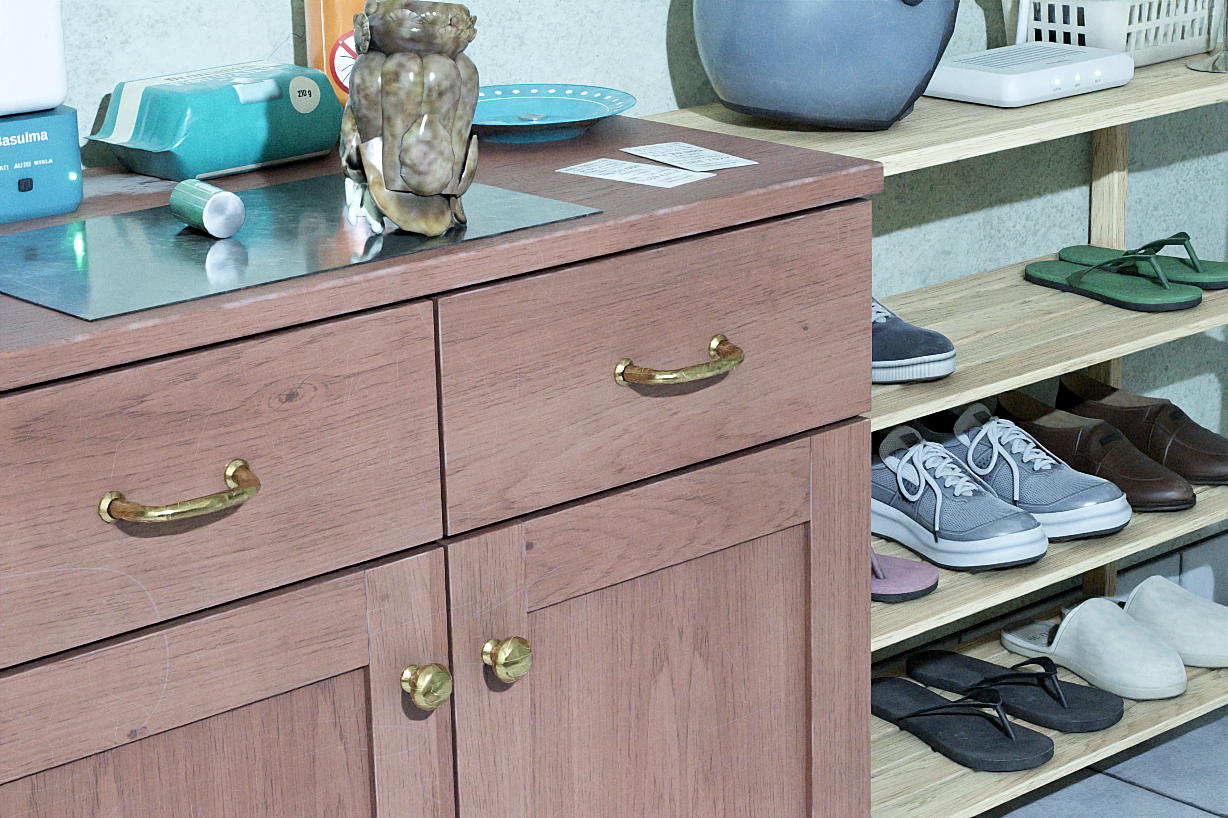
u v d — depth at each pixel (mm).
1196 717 3183
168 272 1910
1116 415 3063
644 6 2661
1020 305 2899
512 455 2027
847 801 2353
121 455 1804
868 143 2511
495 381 2002
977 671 3026
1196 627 3055
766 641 2259
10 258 1962
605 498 2098
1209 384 3387
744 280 2150
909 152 2472
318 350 1892
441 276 1944
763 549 2235
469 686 2044
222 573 1876
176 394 1823
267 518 1892
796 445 2225
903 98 2543
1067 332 2792
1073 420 3038
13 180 2074
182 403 1827
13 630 1776
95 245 1995
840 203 2218
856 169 2202
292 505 1903
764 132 2573
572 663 2120
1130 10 3027
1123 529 2859
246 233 2020
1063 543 2823
